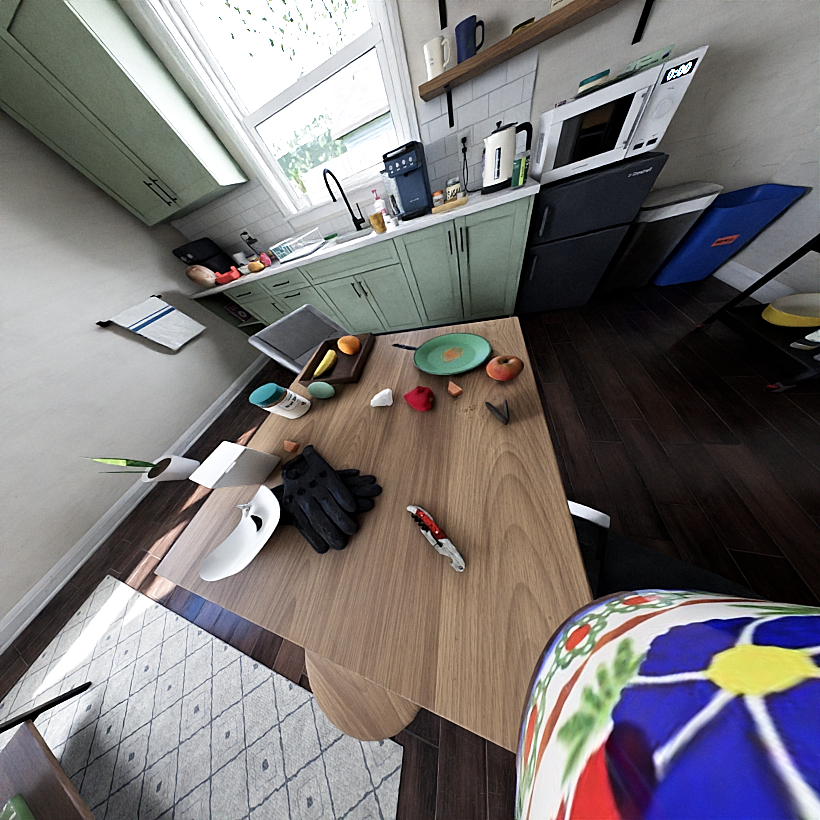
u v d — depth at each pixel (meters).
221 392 1.988
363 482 0.353
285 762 0.601
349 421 0.470
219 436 1.731
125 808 0.627
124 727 0.742
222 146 1.221
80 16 0.787
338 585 0.278
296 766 0.592
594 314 1.450
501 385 0.418
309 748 0.606
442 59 0.839
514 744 0.173
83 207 1.313
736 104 0.926
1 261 1.080
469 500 0.300
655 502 0.746
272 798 0.570
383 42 0.916
